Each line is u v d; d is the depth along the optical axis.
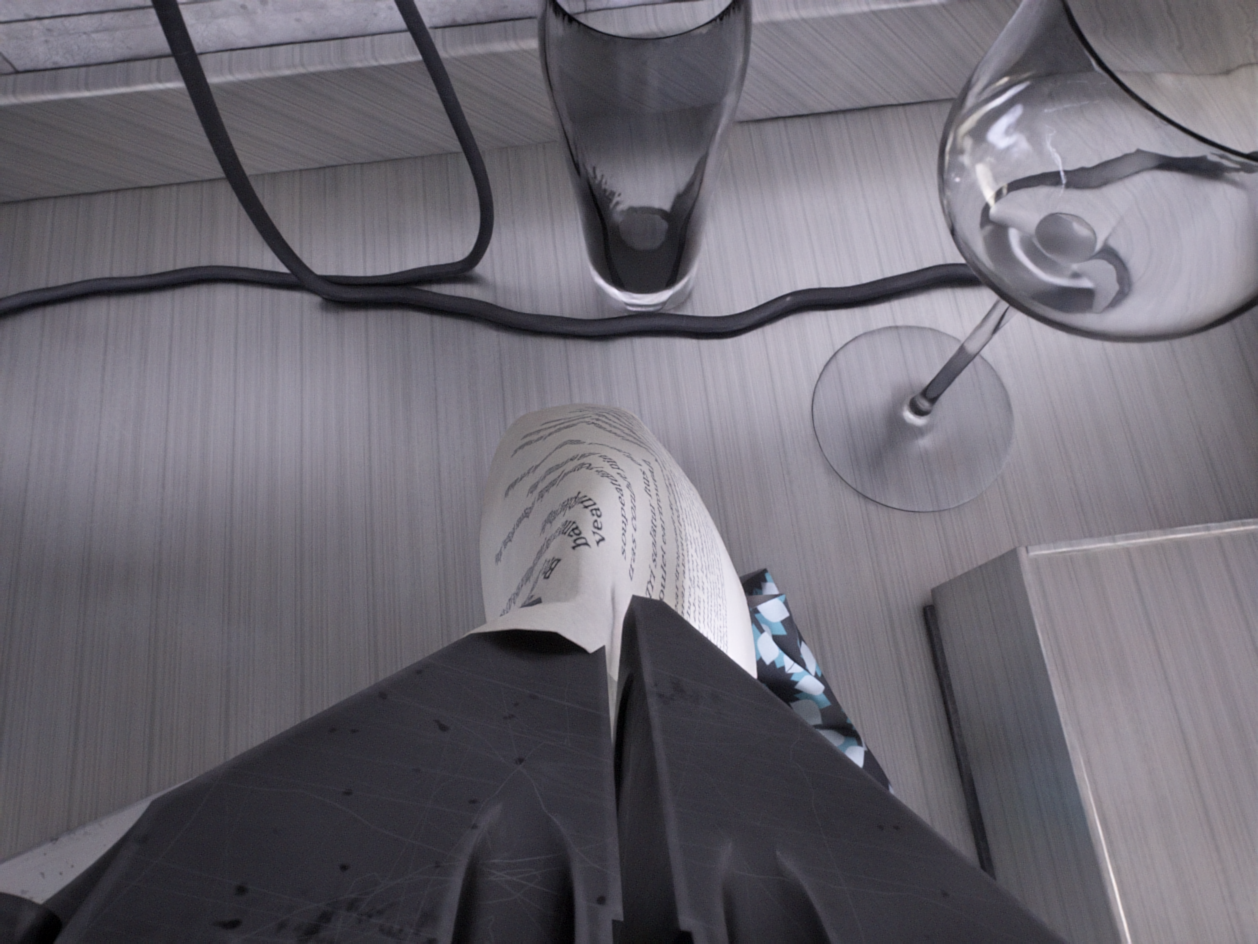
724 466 0.338
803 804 0.072
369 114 0.354
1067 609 0.246
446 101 0.286
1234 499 0.330
